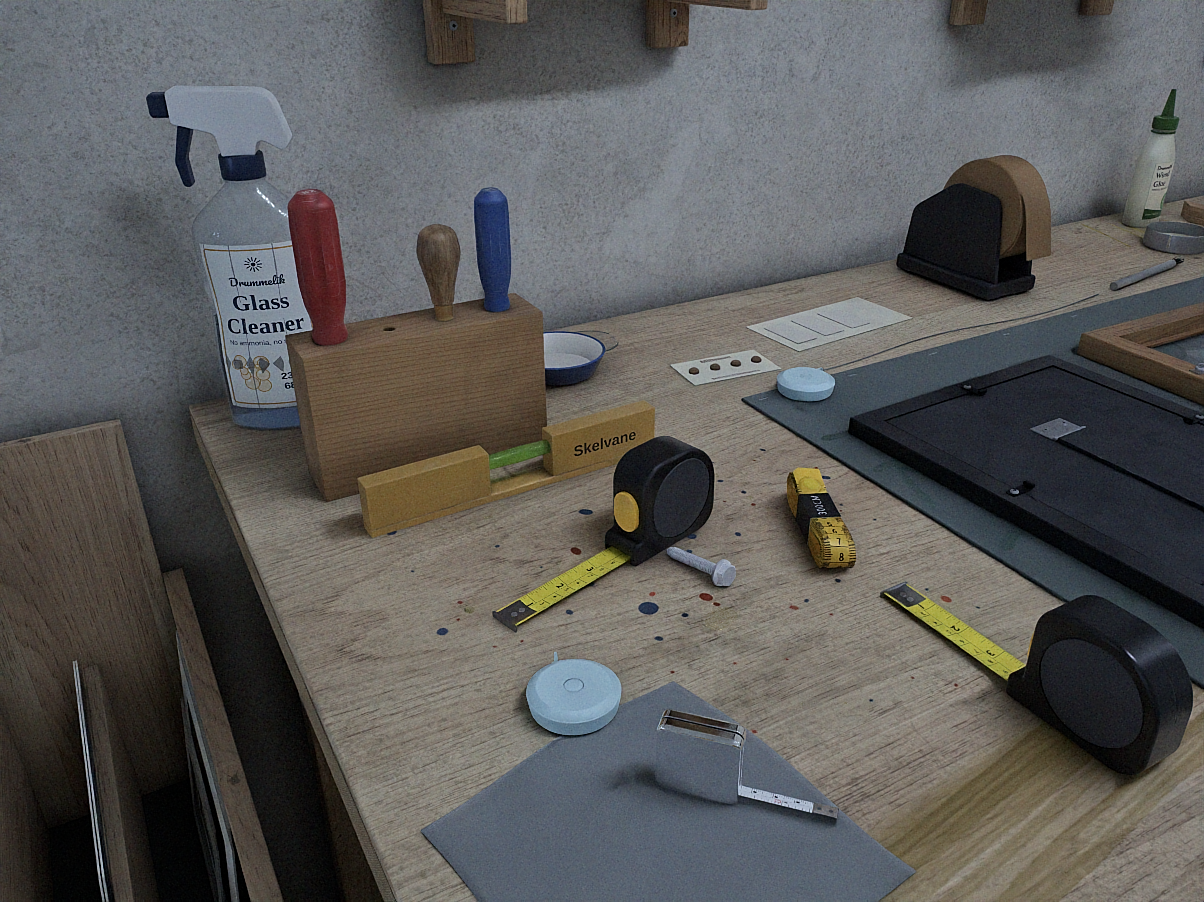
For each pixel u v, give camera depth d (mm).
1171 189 1438
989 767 478
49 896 860
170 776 987
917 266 1127
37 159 735
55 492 816
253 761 1064
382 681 536
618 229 1008
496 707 518
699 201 1042
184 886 886
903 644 559
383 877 436
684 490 636
